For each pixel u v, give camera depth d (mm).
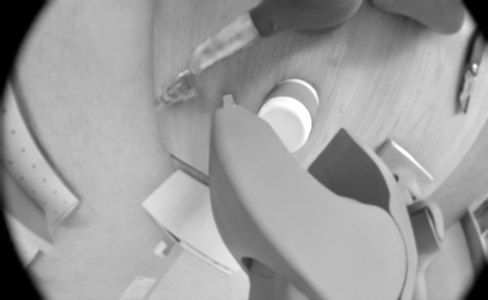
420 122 118
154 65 253
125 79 227
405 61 95
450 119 84
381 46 103
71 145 150
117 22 132
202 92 247
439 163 119
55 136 108
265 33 104
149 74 282
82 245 178
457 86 56
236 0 134
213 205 83
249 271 68
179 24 180
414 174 145
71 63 93
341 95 161
